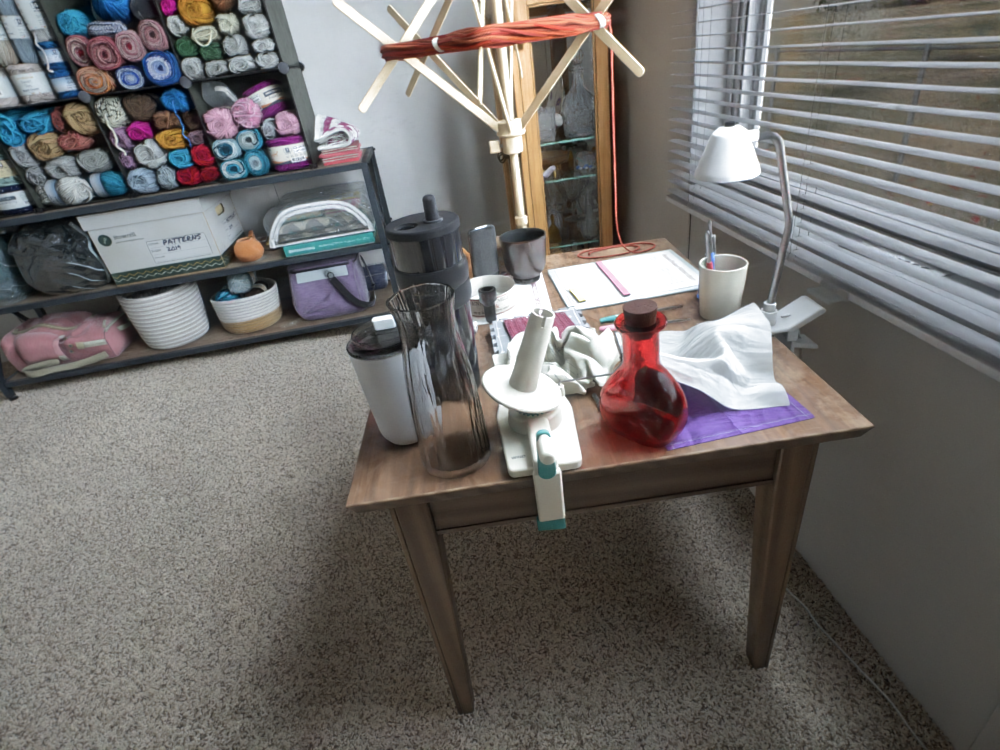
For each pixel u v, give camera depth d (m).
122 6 1.557
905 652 0.805
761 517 0.711
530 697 0.871
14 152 1.676
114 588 1.182
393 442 0.638
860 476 0.828
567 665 0.910
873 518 0.818
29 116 1.640
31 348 1.963
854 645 0.879
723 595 0.985
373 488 0.585
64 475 1.569
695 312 0.840
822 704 0.812
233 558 1.211
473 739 0.832
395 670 0.939
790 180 0.972
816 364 0.881
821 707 0.811
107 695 0.971
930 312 0.624
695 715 0.818
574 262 1.092
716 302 0.786
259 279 2.212
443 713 0.873
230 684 0.959
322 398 1.756
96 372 2.152
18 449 1.724
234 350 2.162
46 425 1.836
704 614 0.958
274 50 1.679
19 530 1.387
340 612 1.056
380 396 0.591
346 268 2.036
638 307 0.531
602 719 0.832
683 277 0.948
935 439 0.678
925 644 0.762
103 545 1.303
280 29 1.732
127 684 0.987
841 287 0.736
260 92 1.770
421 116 2.146
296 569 1.167
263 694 0.935
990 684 0.667
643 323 0.526
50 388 2.079
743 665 0.878
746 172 0.614
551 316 0.570
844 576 0.916
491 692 0.892
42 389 2.077
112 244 1.838
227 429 1.669
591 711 0.842
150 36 1.590
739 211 0.959
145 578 1.195
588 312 0.888
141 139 1.726
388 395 0.589
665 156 1.292
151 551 1.261
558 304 0.929
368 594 1.086
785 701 0.825
